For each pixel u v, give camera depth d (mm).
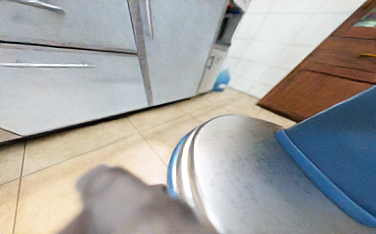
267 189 208
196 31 482
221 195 186
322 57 685
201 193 186
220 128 347
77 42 286
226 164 239
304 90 826
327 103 774
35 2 196
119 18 302
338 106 237
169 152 496
